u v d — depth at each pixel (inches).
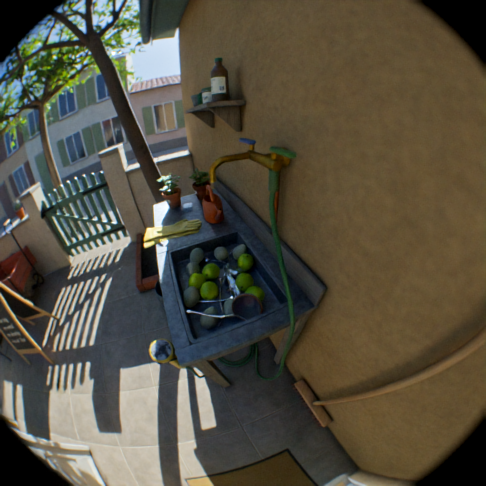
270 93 16.57
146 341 46.34
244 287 25.40
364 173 11.06
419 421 5.43
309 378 29.62
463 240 5.13
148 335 47.96
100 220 71.65
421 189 7.29
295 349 32.62
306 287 21.69
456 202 5.19
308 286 21.20
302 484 12.00
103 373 35.30
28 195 41.57
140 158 51.19
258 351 44.91
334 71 8.78
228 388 36.77
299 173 18.02
